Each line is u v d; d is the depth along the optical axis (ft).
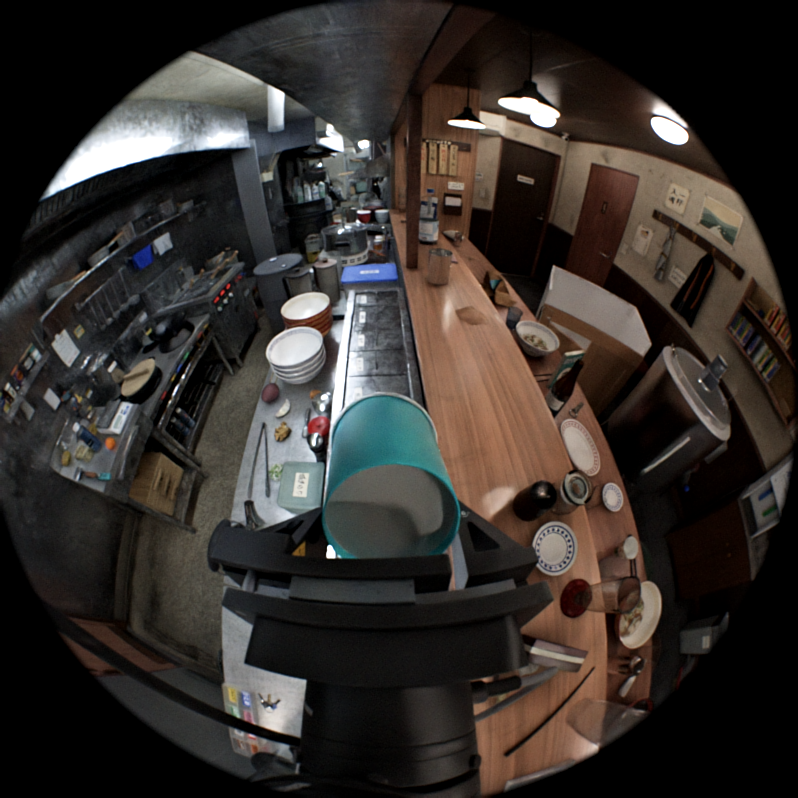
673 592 2.371
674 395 2.134
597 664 0.606
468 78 2.200
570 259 8.085
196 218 5.921
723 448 1.567
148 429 3.161
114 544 2.961
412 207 2.565
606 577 1.477
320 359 2.795
